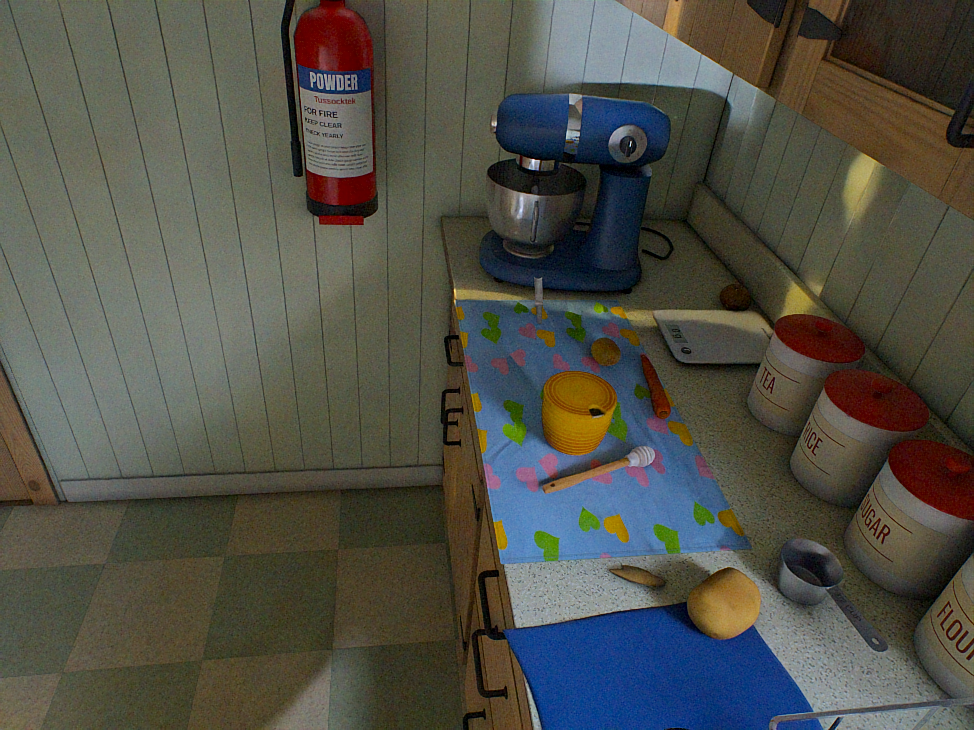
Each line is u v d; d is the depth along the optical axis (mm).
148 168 1467
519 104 1245
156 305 1662
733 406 1112
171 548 1889
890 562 819
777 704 709
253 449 1976
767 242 1390
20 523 1919
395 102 1454
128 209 1514
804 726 693
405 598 1819
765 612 800
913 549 793
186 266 1612
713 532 891
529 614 772
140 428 1876
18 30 1288
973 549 780
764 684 726
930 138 547
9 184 1450
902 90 580
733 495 949
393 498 2098
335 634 1720
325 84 1256
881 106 599
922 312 996
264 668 1636
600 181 1343
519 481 937
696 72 1503
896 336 1047
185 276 1627
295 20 1338
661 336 1267
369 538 1969
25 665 1600
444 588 1853
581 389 968
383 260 1671
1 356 1688
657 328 1288
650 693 708
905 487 777
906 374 1028
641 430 1044
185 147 1452
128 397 1811
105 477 1963
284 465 2030
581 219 1668
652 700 702
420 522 2031
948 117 531
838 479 925
